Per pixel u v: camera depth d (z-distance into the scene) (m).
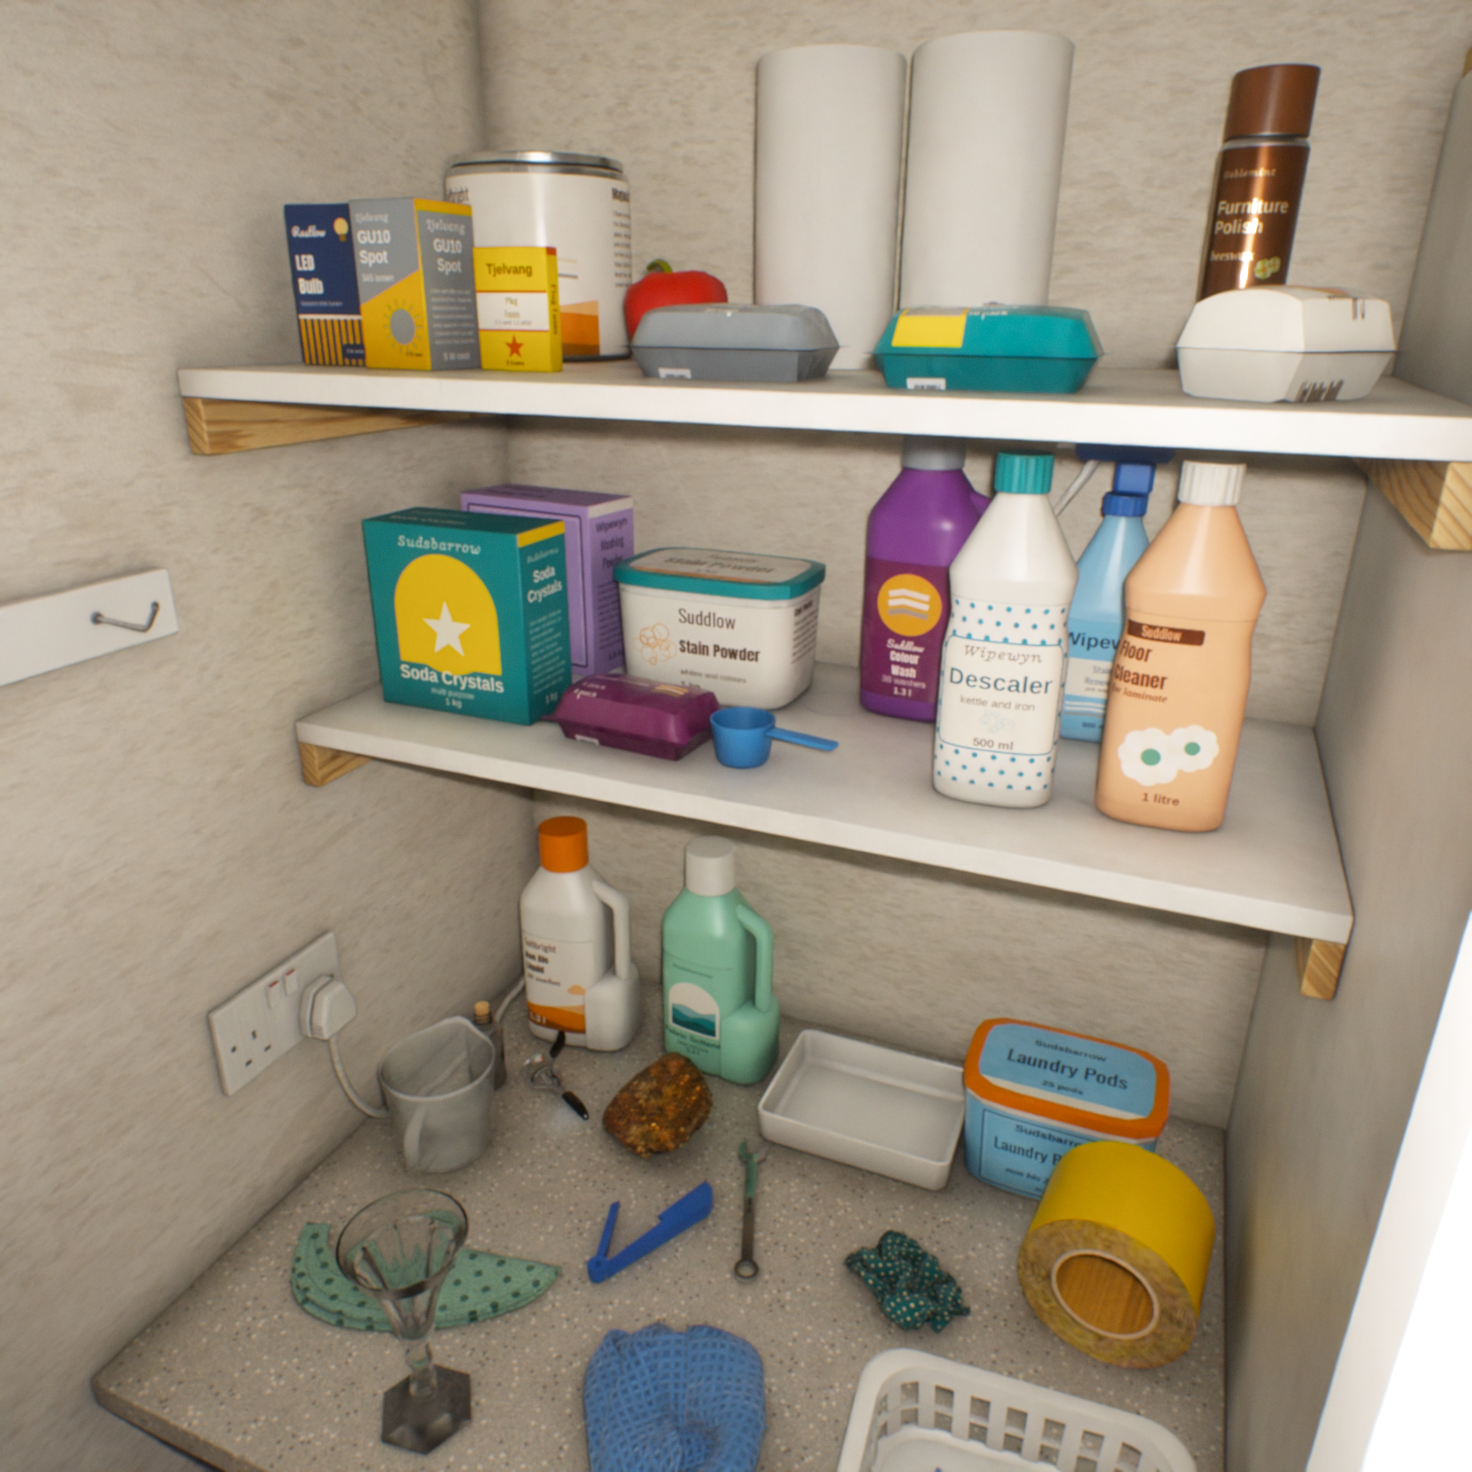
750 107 0.979
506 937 1.347
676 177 1.026
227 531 0.865
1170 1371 0.877
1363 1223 0.531
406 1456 0.806
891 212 0.852
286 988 0.987
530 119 1.062
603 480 1.165
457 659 0.958
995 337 0.634
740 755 0.861
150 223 0.764
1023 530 0.737
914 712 0.964
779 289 0.862
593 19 1.006
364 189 0.945
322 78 0.885
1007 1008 1.193
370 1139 1.113
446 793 1.187
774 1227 1.010
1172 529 0.716
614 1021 1.229
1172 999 1.114
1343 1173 0.588
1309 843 0.755
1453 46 0.780
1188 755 0.746
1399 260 0.834
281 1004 0.987
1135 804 0.771
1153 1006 1.125
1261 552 0.941
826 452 1.060
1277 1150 0.806
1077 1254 0.926
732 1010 1.172
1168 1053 1.136
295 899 0.997
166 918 0.866
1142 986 1.122
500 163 0.874
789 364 0.708
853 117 0.806
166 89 0.760
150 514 0.798
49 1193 0.805
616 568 1.001
